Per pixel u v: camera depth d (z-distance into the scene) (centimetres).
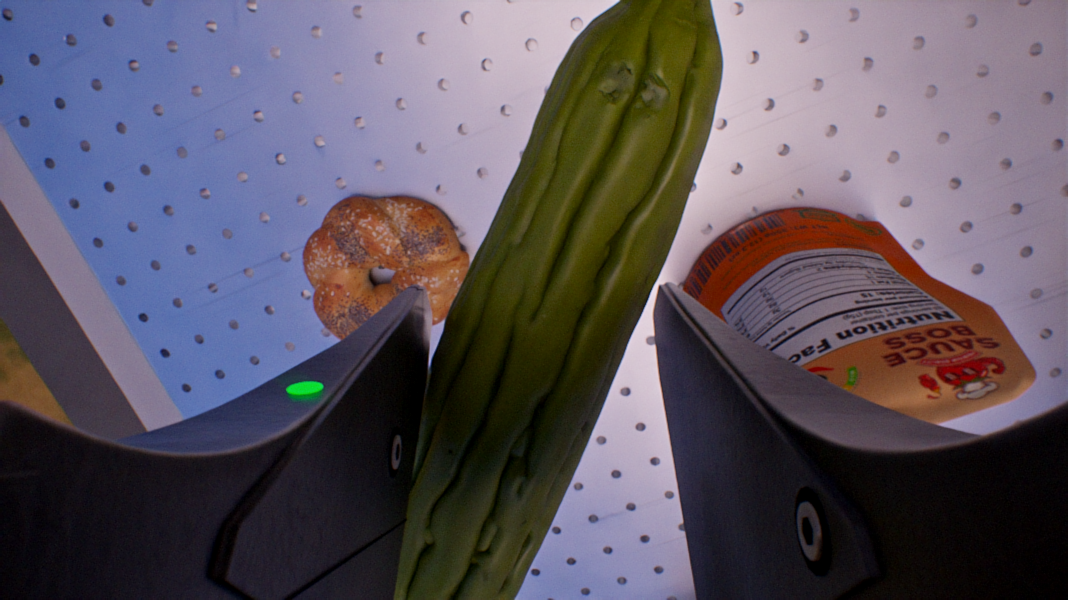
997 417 44.2
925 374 25.4
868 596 6.4
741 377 9.7
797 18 38.2
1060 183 39.7
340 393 9.4
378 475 11.4
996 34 37.7
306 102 41.5
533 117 40.8
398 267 41.8
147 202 44.1
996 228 40.8
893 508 5.9
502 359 13.8
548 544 49.6
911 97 39.0
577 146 12.7
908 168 40.1
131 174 43.6
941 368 25.4
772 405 8.7
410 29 39.8
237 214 43.9
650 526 48.5
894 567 5.9
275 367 46.9
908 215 40.9
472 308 14.0
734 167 42.0
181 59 41.3
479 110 40.9
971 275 41.7
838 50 38.5
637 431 46.4
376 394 11.1
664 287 14.5
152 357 47.4
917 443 6.7
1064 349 42.6
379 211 41.0
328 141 42.1
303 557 8.2
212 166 43.1
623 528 48.7
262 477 7.2
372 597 11.3
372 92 41.0
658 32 12.5
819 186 40.8
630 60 12.5
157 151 43.1
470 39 39.7
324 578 8.9
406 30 39.9
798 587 7.8
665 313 14.1
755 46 38.8
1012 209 41.1
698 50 12.8
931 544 5.4
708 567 11.7
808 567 7.4
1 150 44.1
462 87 40.6
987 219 40.6
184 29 40.7
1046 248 40.9
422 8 39.4
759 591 9.2
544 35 39.4
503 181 42.0
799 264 33.7
